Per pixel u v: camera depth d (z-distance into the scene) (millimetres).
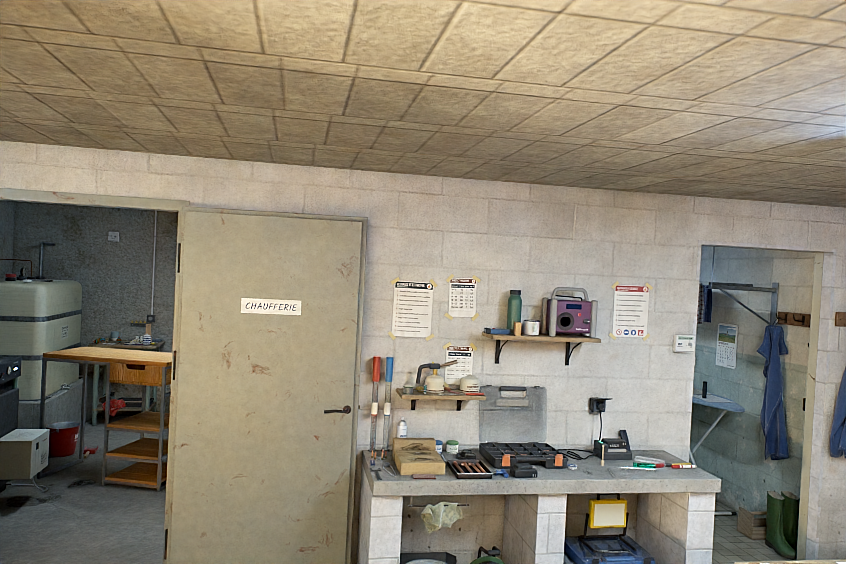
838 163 2766
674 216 3961
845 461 4233
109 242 7338
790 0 1237
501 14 1361
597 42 1494
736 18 1328
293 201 3544
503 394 3797
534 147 2727
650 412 3971
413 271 3671
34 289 6050
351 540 3531
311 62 1745
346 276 3456
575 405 3880
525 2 1296
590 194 3855
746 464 5215
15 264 7173
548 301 3736
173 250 7470
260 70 1842
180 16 1469
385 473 3243
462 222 3718
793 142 2412
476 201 3730
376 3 1338
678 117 2127
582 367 3880
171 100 2247
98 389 7370
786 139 2369
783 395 4861
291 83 1956
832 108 1946
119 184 3378
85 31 1604
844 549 4253
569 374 3867
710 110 2025
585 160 2966
